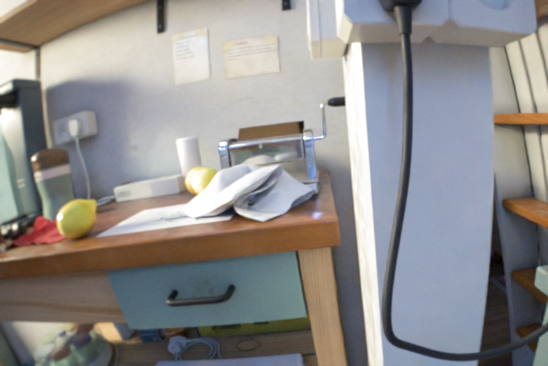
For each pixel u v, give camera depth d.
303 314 0.441
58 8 0.435
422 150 0.253
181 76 0.707
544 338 0.291
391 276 0.180
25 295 0.368
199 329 0.801
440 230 0.277
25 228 0.439
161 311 0.404
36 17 0.413
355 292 0.982
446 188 0.266
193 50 0.691
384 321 0.184
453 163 0.260
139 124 0.722
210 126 0.764
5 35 0.393
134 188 0.684
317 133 0.820
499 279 1.922
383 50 0.223
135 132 0.726
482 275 0.300
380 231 0.268
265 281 0.416
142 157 0.751
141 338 0.765
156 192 0.699
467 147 0.258
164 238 0.355
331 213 0.405
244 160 0.597
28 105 0.529
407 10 0.159
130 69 0.669
